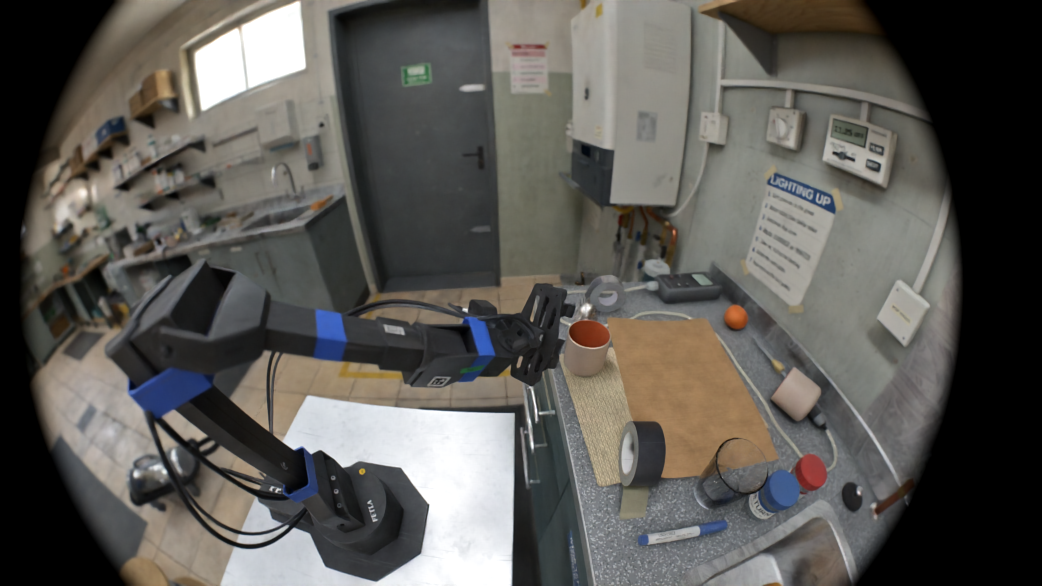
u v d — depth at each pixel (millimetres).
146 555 450
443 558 328
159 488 693
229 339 138
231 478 162
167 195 1669
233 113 1545
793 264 465
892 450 161
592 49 781
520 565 811
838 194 320
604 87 764
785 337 484
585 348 487
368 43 1587
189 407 152
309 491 246
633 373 523
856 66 183
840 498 201
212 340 127
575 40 909
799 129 372
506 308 2192
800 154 397
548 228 2191
